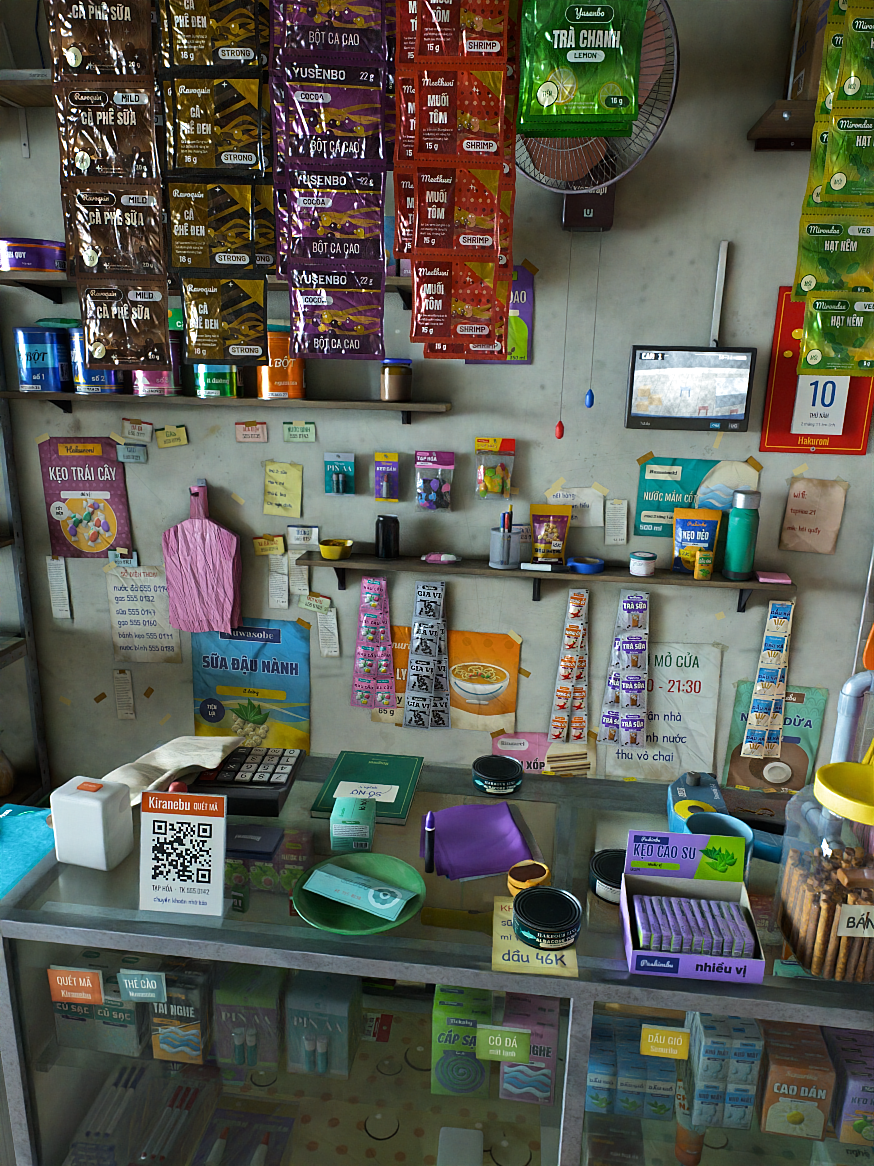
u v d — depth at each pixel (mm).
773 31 1878
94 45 804
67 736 2585
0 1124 1130
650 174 1984
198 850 1025
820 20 1667
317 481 2277
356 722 2452
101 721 2556
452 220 804
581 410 2144
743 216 1983
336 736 2472
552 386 2137
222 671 2459
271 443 2265
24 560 2434
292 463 2273
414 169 791
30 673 2494
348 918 1035
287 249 827
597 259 2046
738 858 1027
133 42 804
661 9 1894
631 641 2265
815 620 2211
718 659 2267
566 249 2049
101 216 845
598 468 2177
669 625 2262
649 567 2125
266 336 868
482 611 2316
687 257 2020
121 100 816
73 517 2390
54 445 2341
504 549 2187
